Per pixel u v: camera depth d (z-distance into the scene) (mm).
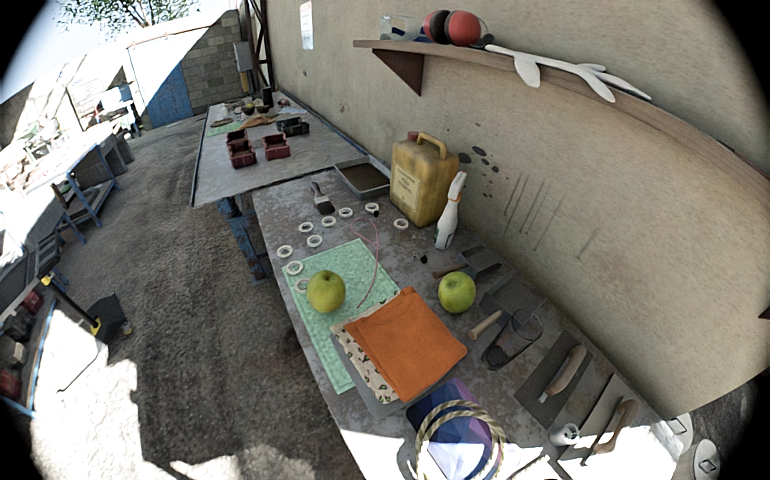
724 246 236
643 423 345
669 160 301
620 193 413
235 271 1708
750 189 108
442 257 726
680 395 327
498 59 341
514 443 371
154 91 4190
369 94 1162
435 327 528
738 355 205
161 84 4188
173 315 1392
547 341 528
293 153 1332
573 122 453
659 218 350
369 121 1259
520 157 615
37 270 680
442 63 711
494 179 722
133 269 1634
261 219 825
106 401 890
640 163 356
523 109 551
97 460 637
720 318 250
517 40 476
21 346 745
